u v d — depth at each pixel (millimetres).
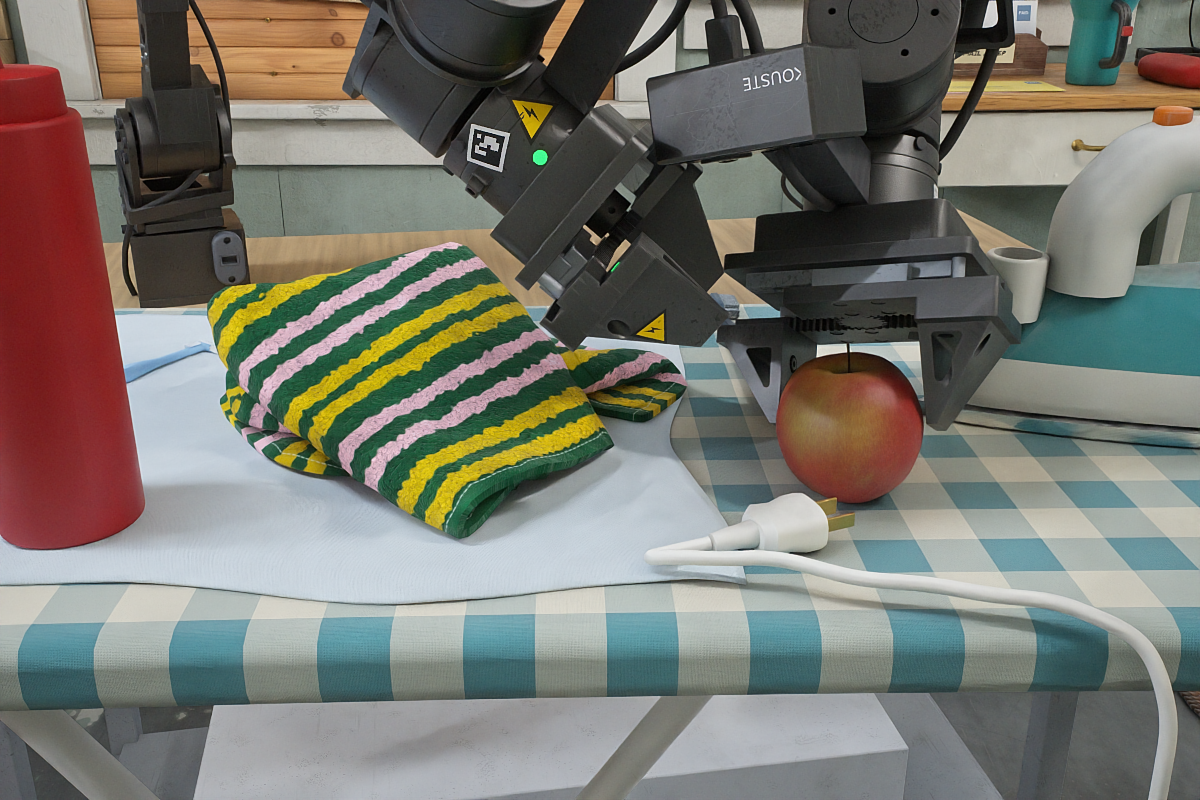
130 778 618
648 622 414
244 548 459
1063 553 458
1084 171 544
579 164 437
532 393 526
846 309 492
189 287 1070
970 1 496
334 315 543
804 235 499
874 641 411
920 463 533
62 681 405
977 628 414
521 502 495
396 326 540
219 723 1349
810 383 481
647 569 443
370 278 562
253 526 476
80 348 436
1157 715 1766
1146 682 419
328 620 414
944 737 1484
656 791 1274
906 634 412
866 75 446
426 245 1269
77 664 403
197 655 405
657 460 530
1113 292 544
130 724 1464
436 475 471
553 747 1309
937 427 485
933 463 533
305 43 2051
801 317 511
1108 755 1682
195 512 487
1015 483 514
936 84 466
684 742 1317
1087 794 1608
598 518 482
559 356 553
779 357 516
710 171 2155
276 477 517
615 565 446
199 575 439
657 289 419
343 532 471
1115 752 1688
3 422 436
